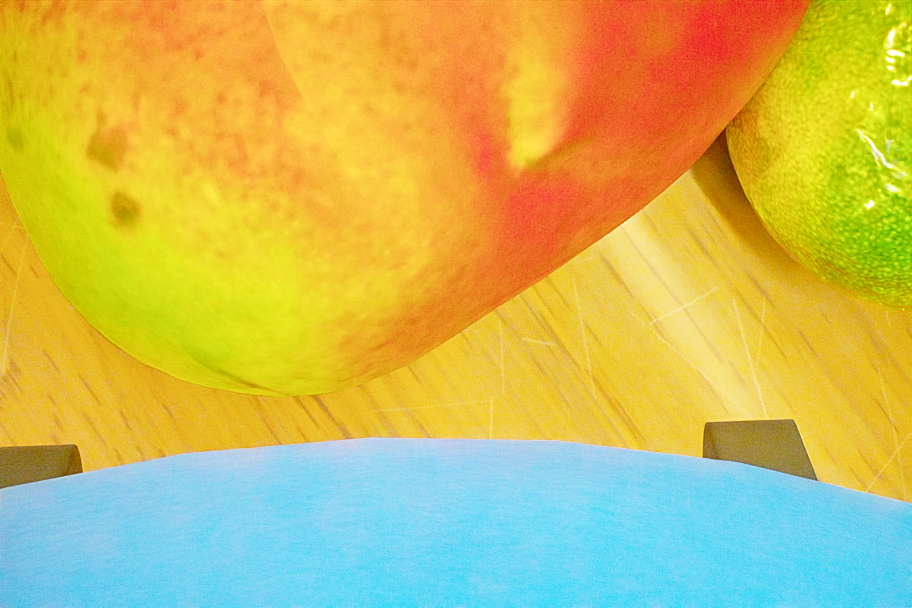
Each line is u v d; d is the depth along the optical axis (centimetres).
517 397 33.5
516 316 33.4
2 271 33.0
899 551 5.7
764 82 29.1
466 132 22.3
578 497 5.6
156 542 5.4
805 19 28.6
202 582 5.1
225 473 5.9
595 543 5.3
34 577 5.3
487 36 22.3
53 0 23.0
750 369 33.6
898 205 28.2
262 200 22.0
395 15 21.9
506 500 5.6
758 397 33.6
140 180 22.4
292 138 21.9
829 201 28.7
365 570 5.1
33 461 9.1
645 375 33.5
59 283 24.9
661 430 33.6
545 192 23.7
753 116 29.3
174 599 5.1
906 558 5.6
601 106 23.2
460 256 22.9
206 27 22.0
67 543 5.5
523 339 33.4
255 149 21.9
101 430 33.3
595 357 33.5
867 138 28.0
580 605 5.0
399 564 5.2
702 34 24.6
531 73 22.5
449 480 5.7
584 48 22.7
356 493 5.6
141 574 5.2
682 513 5.6
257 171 22.0
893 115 27.8
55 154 23.2
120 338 24.3
